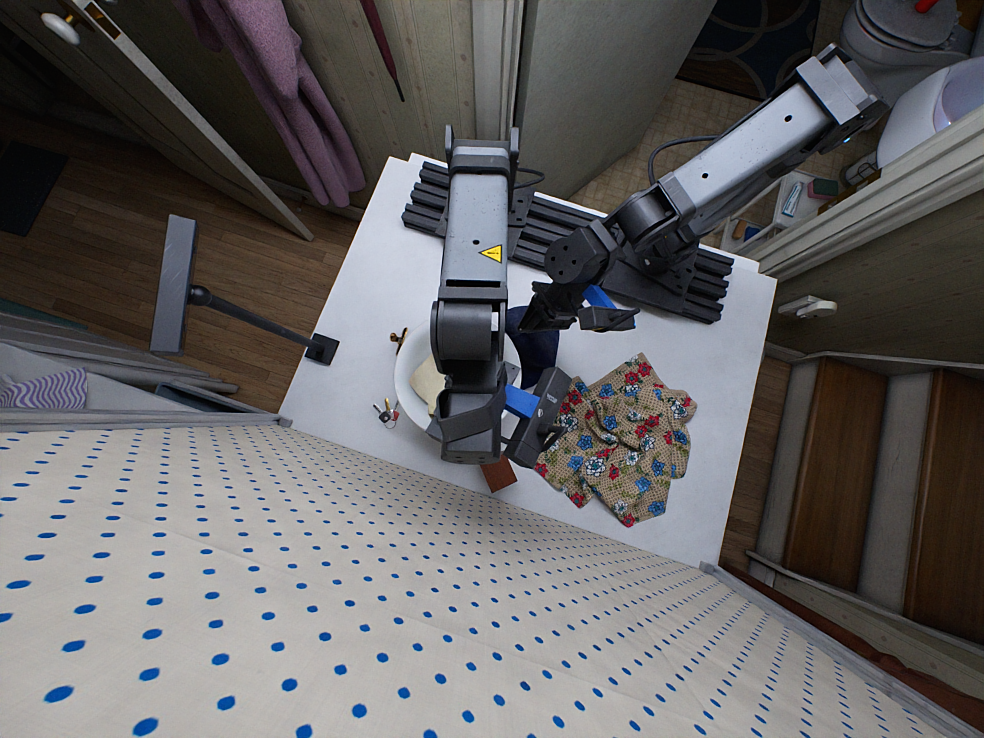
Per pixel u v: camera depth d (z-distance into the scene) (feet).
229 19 2.489
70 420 1.209
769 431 5.147
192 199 5.541
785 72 6.124
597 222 1.452
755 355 2.612
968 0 5.135
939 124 2.823
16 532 0.674
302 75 2.836
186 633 0.582
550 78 2.971
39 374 2.474
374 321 2.591
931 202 2.296
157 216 5.479
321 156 3.554
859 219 2.653
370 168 4.112
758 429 5.148
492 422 1.004
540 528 2.024
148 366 3.964
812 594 3.960
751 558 4.836
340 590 0.833
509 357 2.194
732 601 1.861
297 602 0.743
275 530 1.006
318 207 5.521
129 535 0.775
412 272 2.658
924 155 2.288
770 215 5.711
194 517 0.932
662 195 1.563
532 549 1.605
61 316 5.193
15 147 5.574
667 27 3.568
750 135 1.295
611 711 0.735
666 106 6.001
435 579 1.036
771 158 1.281
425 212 2.596
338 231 5.504
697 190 1.376
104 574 0.645
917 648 3.001
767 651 1.342
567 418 2.483
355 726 0.522
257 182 4.118
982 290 2.898
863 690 1.281
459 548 1.329
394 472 2.181
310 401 2.487
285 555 0.899
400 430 2.468
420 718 0.571
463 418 0.975
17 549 0.635
